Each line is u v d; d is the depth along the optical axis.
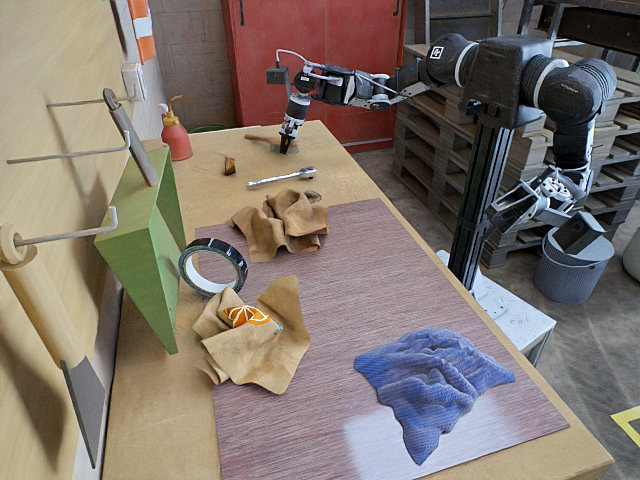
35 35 0.503
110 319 0.675
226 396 0.585
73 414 0.412
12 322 0.330
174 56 3.096
